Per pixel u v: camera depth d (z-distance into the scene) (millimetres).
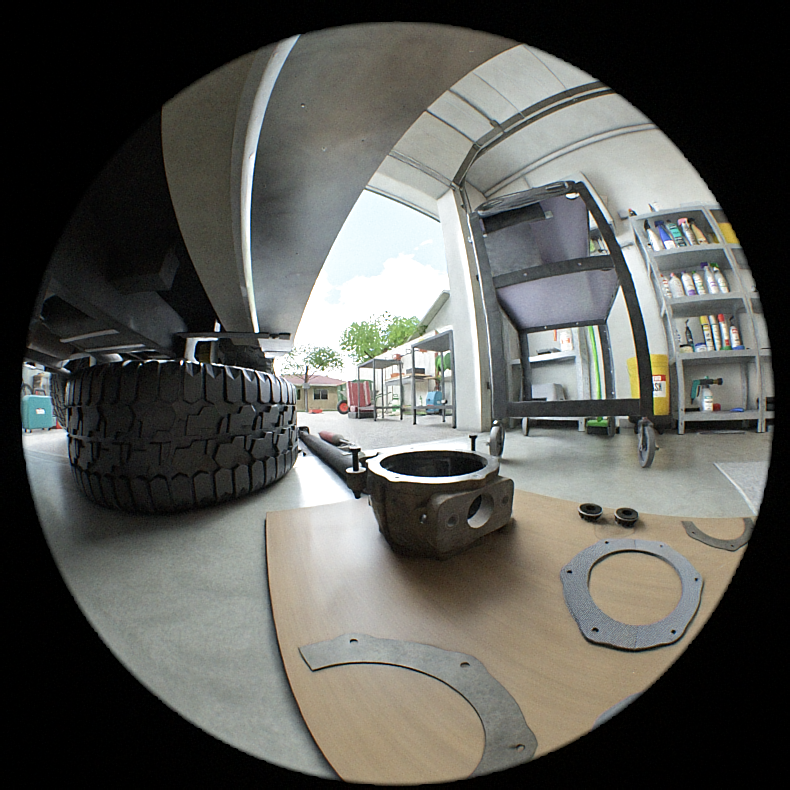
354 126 95
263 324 572
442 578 187
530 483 459
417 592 168
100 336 228
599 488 342
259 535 264
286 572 184
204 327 715
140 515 188
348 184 173
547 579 149
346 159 136
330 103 63
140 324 326
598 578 118
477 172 1467
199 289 523
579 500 320
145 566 100
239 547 222
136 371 190
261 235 229
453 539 195
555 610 106
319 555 226
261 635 98
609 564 128
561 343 1282
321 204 199
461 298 1536
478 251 734
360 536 278
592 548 164
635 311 375
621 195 596
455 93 495
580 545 182
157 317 412
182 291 491
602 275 505
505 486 226
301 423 2602
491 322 728
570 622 85
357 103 67
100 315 155
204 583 132
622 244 779
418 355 5155
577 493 351
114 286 168
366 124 94
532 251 809
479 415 1444
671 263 456
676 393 650
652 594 53
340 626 122
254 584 162
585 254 796
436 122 841
